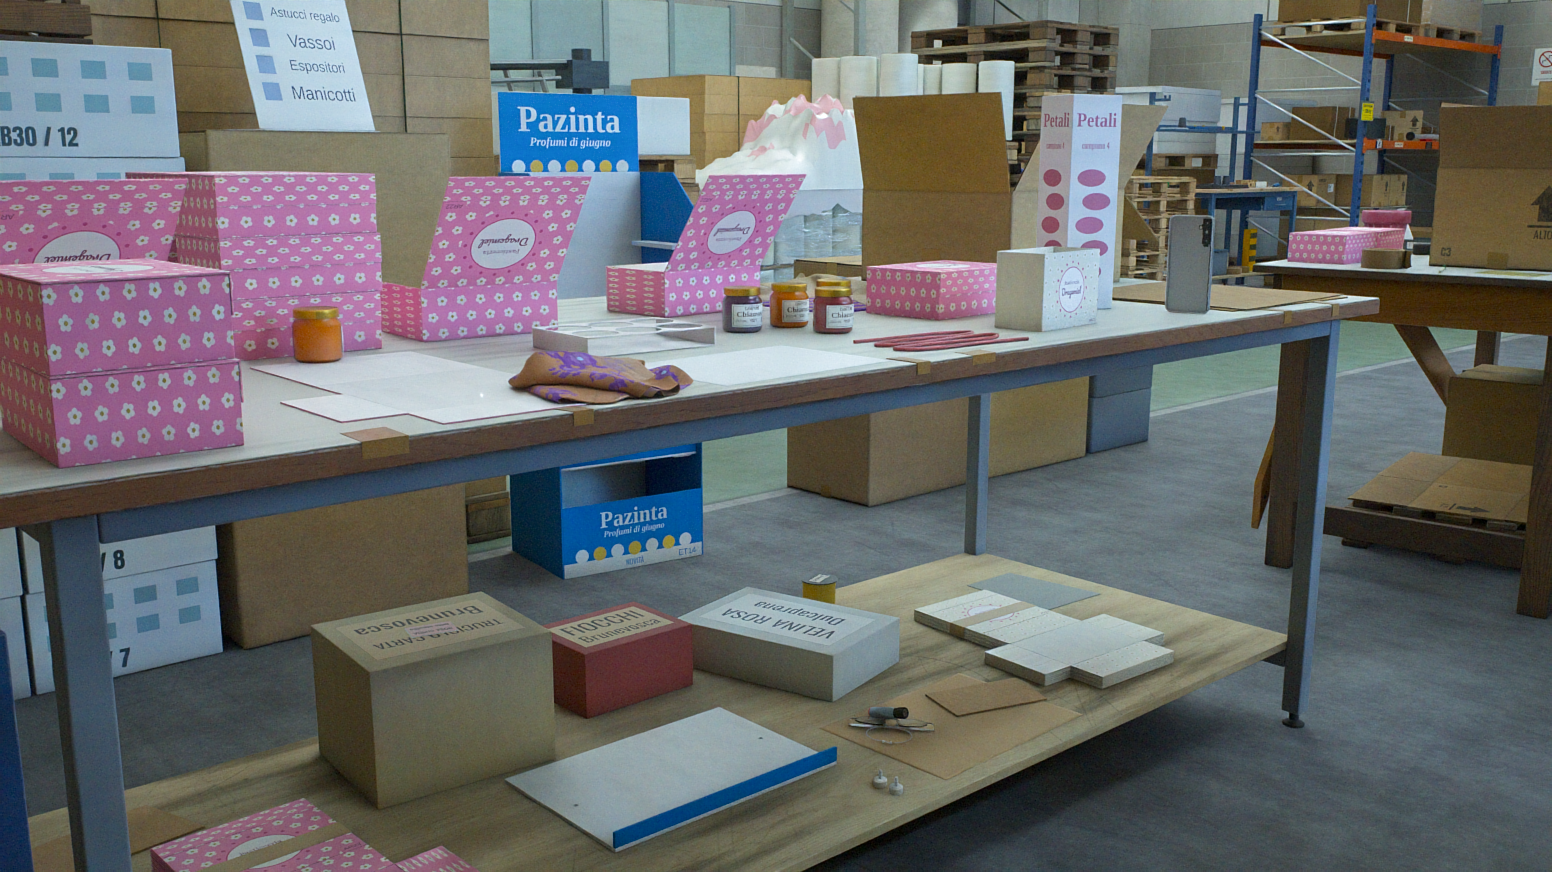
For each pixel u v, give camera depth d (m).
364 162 3.269
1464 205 3.638
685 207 3.909
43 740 2.754
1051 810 2.469
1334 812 2.464
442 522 3.551
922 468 4.757
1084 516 4.495
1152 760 2.675
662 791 2.126
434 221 3.415
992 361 1.904
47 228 1.581
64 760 1.238
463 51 3.911
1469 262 3.650
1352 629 3.422
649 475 4.270
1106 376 5.436
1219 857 2.304
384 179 3.309
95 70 2.869
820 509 4.576
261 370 1.715
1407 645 3.311
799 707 2.467
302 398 1.530
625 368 1.602
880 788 2.151
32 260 1.598
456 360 1.818
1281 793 2.537
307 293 1.849
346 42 3.384
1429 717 2.884
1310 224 12.370
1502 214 3.580
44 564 1.198
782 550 4.098
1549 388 3.412
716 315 2.342
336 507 3.353
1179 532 4.306
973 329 2.160
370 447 1.304
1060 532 4.302
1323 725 2.842
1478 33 13.237
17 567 2.916
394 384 1.611
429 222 3.407
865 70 8.566
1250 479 5.019
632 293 2.349
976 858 2.299
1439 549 3.641
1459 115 3.568
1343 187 12.448
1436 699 2.980
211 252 1.784
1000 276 2.164
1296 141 12.181
